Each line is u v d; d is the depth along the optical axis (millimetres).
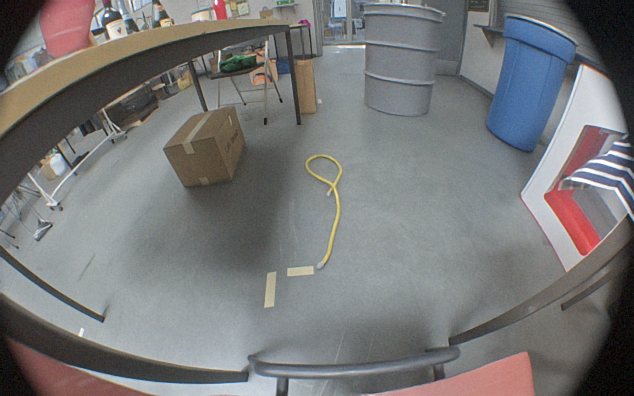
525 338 400
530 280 532
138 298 674
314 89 1515
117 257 823
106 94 147
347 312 614
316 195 985
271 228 878
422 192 932
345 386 456
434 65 1242
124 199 1153
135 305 651
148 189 1187
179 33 213
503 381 113
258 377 491
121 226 976
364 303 627
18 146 62
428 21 959
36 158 82
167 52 223
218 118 1083
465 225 772
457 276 631
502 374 119
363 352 520
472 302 553
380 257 734
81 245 895
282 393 172
